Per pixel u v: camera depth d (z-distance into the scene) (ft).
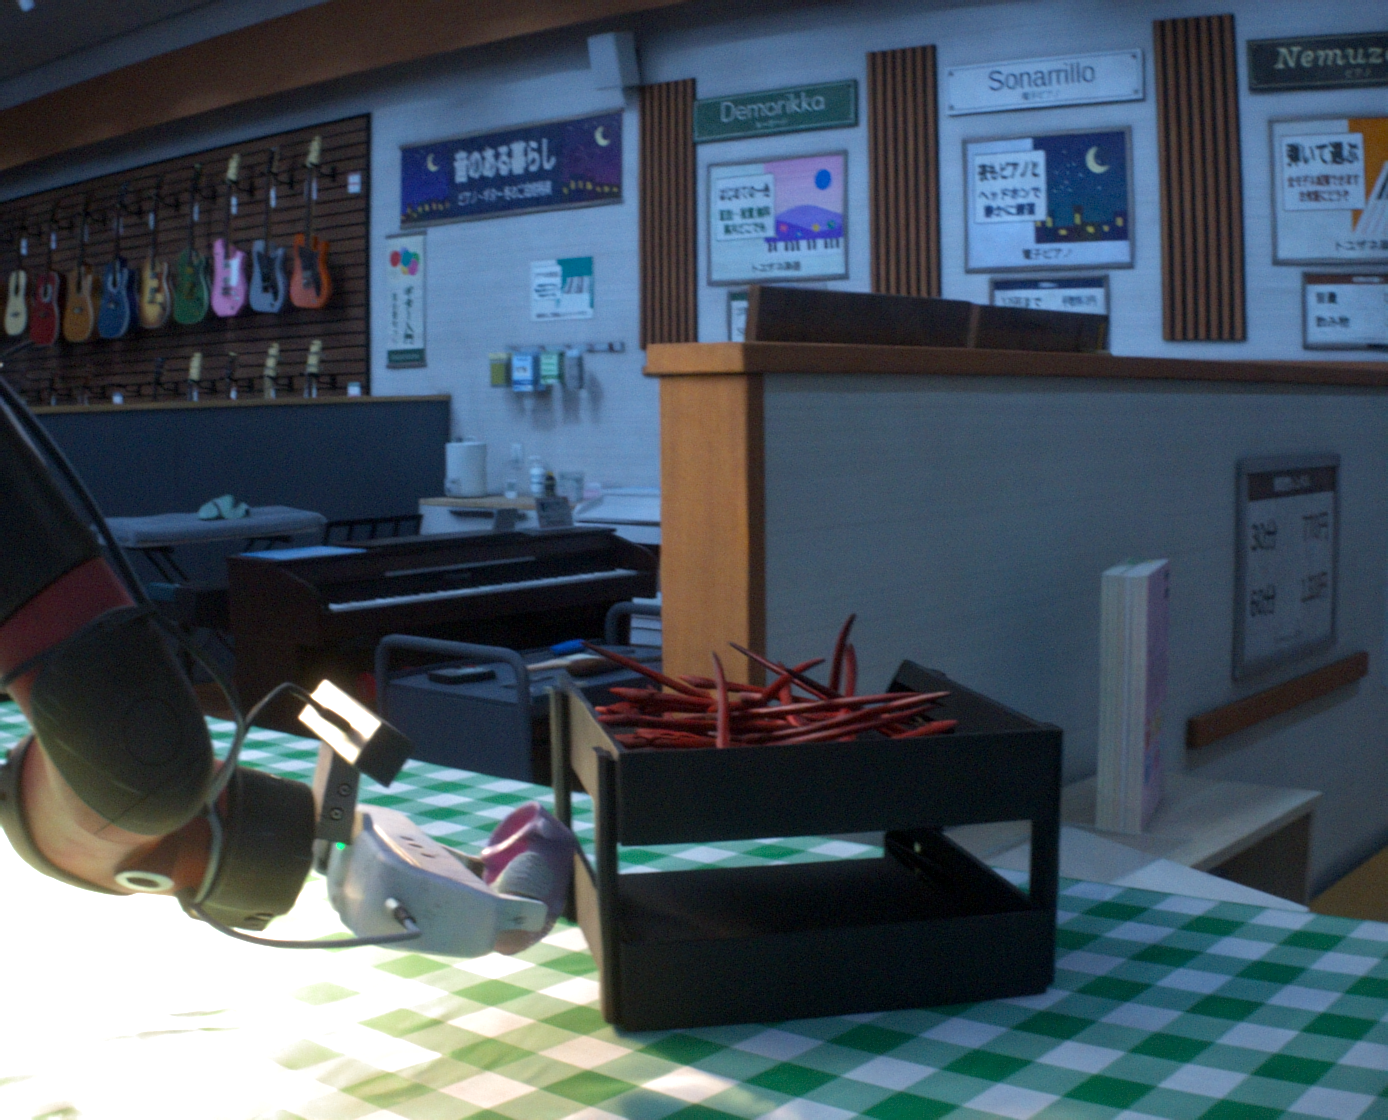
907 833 4.503
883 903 4.280
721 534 5.696
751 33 25.229
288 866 3.135
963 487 6.643
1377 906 9.455
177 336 34.985
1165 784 7.309
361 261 31.016
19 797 2.898
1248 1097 2.978
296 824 3.157
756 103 25.197
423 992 3.662
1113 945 3.927
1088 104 21.914
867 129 24.106
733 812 3.434
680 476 5.786
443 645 10.189
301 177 32.009
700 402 5.709
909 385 6.330
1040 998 3.589
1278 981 3.603
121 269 35.360
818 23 24.463
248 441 26.666
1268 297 20.611
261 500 26.927
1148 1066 3.168
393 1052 3.298
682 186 26.186
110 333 35.445
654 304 26.769
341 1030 3.410
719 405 5.660
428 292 30.023
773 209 25.225
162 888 3.001
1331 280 20.043
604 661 10.867
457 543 17.381
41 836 2.885
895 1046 3.340
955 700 4.114
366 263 30.909
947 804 3.522
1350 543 10.103
